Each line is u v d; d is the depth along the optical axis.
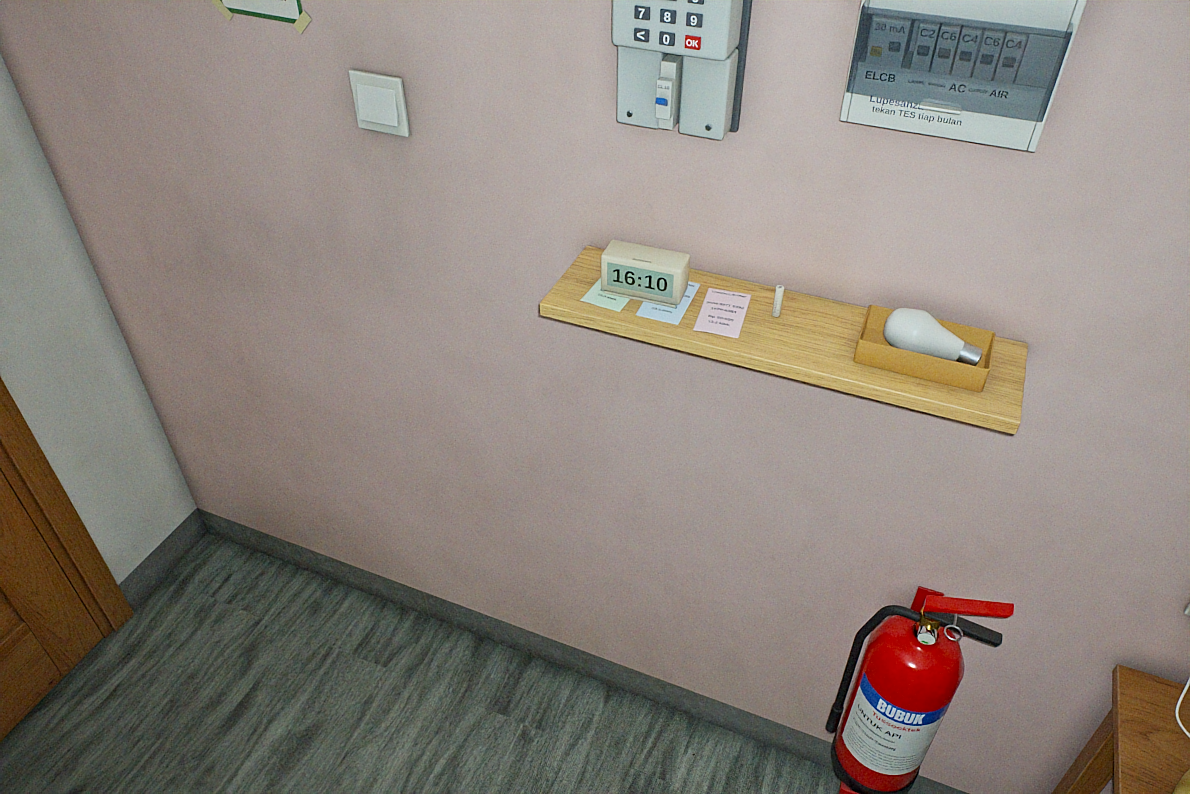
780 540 1.515
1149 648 1.340
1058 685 1.463
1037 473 1.231
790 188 1.119
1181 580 1.244
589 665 2.009
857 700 1.476
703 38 0.977
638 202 1.220
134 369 1.998
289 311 1.664
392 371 1.651
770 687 1.785
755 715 1.867
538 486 1.688
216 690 2.020
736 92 1.059
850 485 1.378
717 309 1.172
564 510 1.701
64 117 1.583
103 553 2.052
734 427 1.400
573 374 1.470
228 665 2.069
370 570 2.143
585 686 2.025
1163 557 1.233
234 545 2.337
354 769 1.880
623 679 1.988
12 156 1.613
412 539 1.981
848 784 1.584
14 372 1.727
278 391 1.838
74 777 1.869
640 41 1.004
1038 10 0.840
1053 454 1.202
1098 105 0.928
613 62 1.111
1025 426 1.193
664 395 1.418
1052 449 1.198
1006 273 1.076
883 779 1.526
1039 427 1.186
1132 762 1.246
